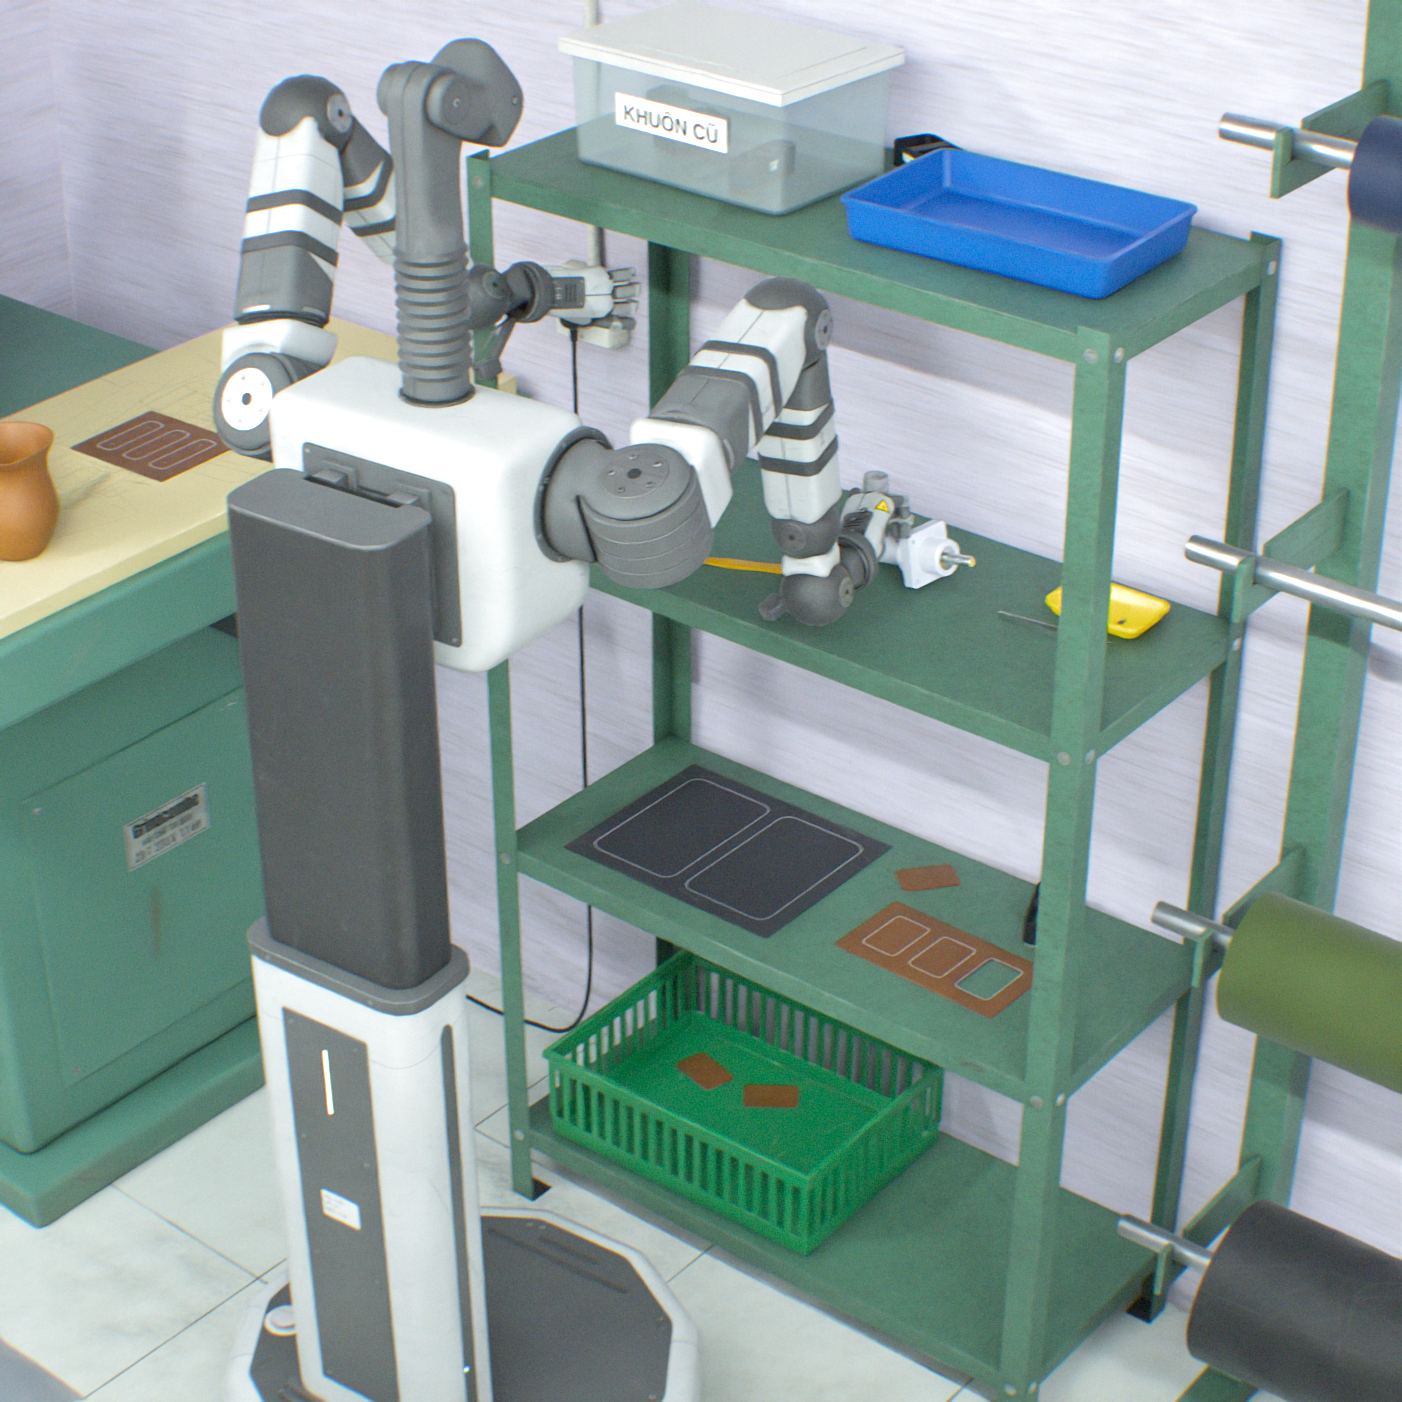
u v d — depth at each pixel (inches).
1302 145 90.60
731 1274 135.20
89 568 117.68
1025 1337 120.10
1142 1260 128.73
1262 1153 118.93
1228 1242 110.48
